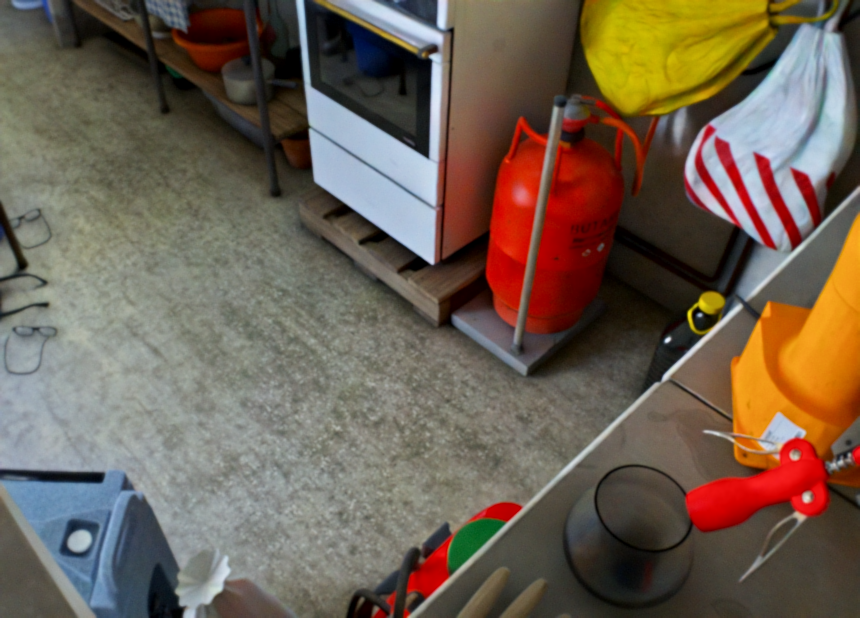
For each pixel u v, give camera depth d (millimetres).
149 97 2794
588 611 572
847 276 565
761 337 679
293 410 1806
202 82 2455
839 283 576
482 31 1596
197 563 987
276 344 1954
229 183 2437
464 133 1742
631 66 1576
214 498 1632
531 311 1871
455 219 1910
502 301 1919
